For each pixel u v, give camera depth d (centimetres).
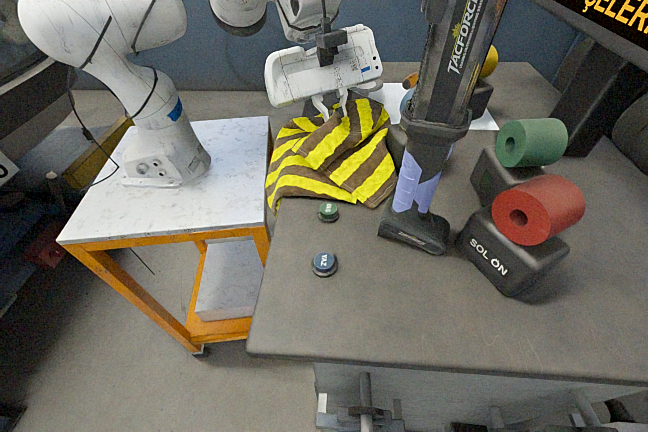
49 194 139.9
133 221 63.4
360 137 48.0
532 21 235.8
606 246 38.0
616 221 40.7
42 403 115.9
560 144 34.3
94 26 46.9
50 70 110.7
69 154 154.3
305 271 36.7
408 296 34.1
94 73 52.2
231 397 115.5
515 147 36.0
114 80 53.4
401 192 33.8
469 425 82.3
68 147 158.8
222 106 278.2
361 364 30.5
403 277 35.8
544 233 26.8
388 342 30.6
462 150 52.8
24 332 135.5
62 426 110.6
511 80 71.5
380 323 32.0
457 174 48.4
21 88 100.0
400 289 34.7
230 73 286.5
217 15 49.3
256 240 67.2
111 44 49.6
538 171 37.9
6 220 129.5
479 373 29.7
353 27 47.8
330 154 45.1
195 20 253.9
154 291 147.9
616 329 30.9
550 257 29.2
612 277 35.0
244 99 286.7
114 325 136.6
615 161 49.5
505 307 32.8
